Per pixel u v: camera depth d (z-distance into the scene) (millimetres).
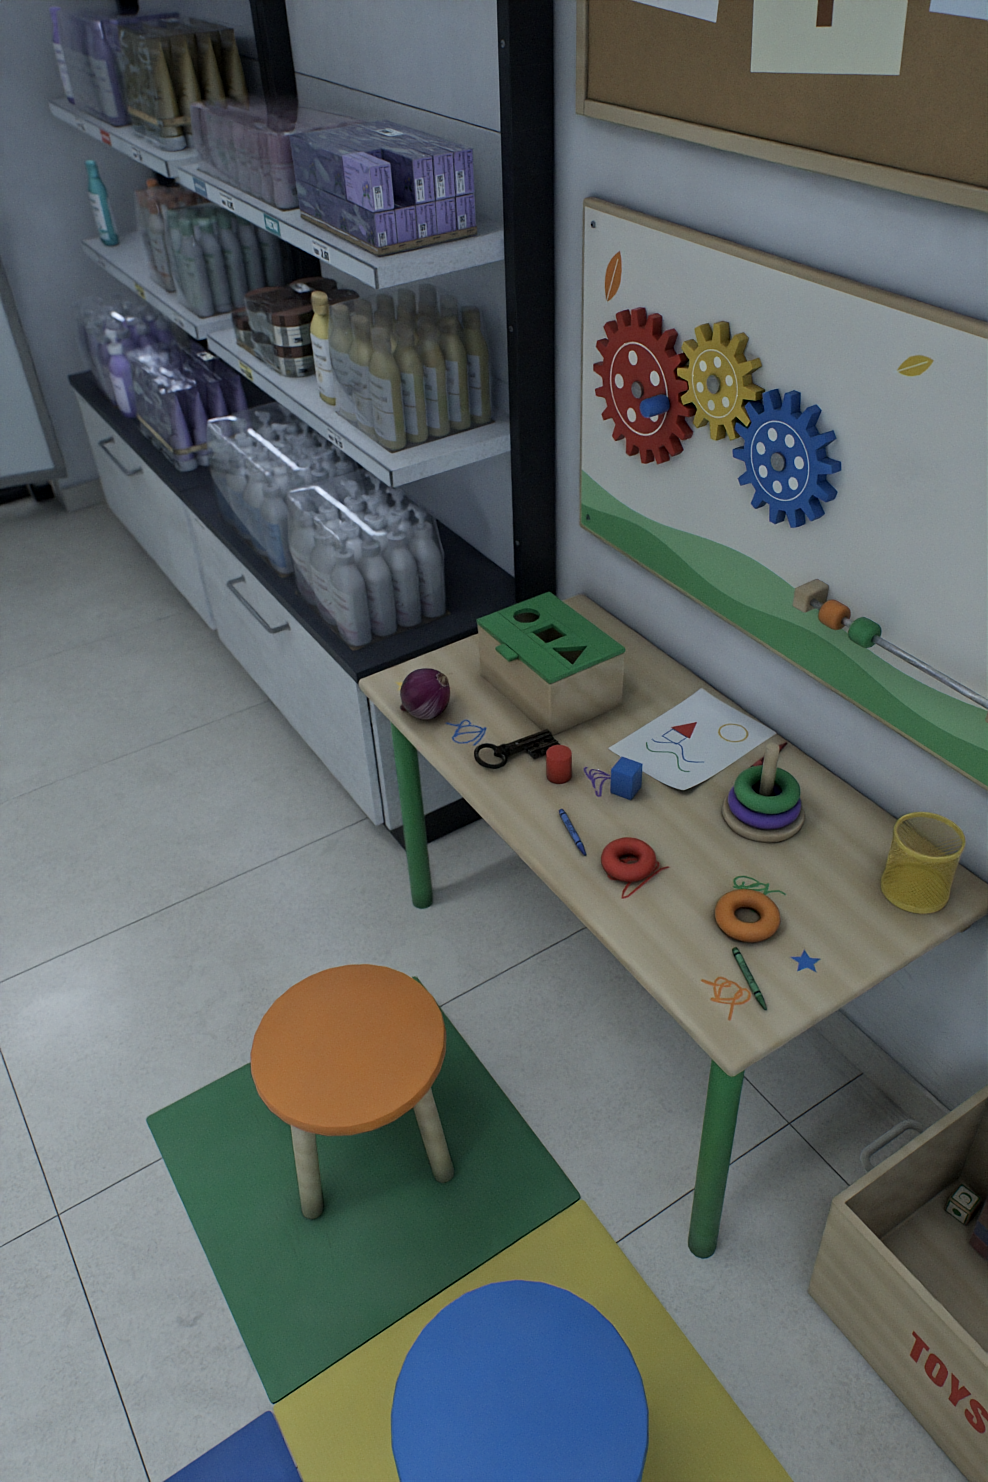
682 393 1554
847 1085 1812
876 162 1192
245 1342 1538
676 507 1676
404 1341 1525
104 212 2803
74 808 2406
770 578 1557
